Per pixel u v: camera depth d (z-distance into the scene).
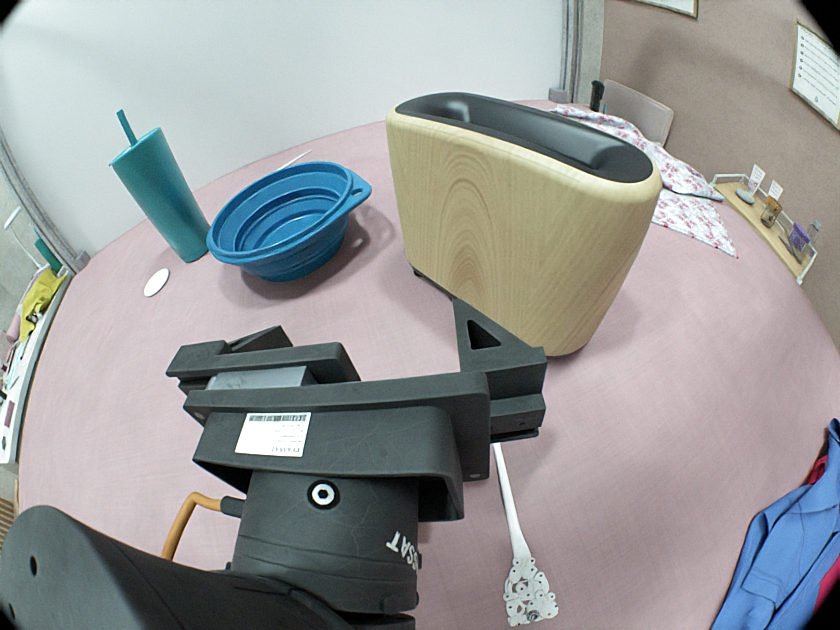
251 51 0.394
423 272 0.277
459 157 0.157
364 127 0.595
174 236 0.342
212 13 0.292
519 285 0.186
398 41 0.470
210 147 0.515
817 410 0.113
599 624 0.107
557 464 0.187
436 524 0.176
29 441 0.217
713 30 0.337
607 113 1.122
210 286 0.347
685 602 0.089
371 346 0.266
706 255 0.278
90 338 0.337
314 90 0.509
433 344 0.259
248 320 0.303
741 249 0.276
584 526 0.157
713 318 0.227
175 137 0.458
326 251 0.312
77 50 0.161
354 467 0.067
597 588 0.126
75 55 0.167
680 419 0.182
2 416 0.312
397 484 0.079
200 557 0.161
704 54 0.462
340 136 0.581
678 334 0.226
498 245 0.179
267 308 0.309
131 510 0.180
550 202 0.131
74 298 0.435
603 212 0.115
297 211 0.390
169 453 0.219
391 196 0.401
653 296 0.256
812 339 0.162
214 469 0.085
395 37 0.461
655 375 0.210
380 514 0.069
